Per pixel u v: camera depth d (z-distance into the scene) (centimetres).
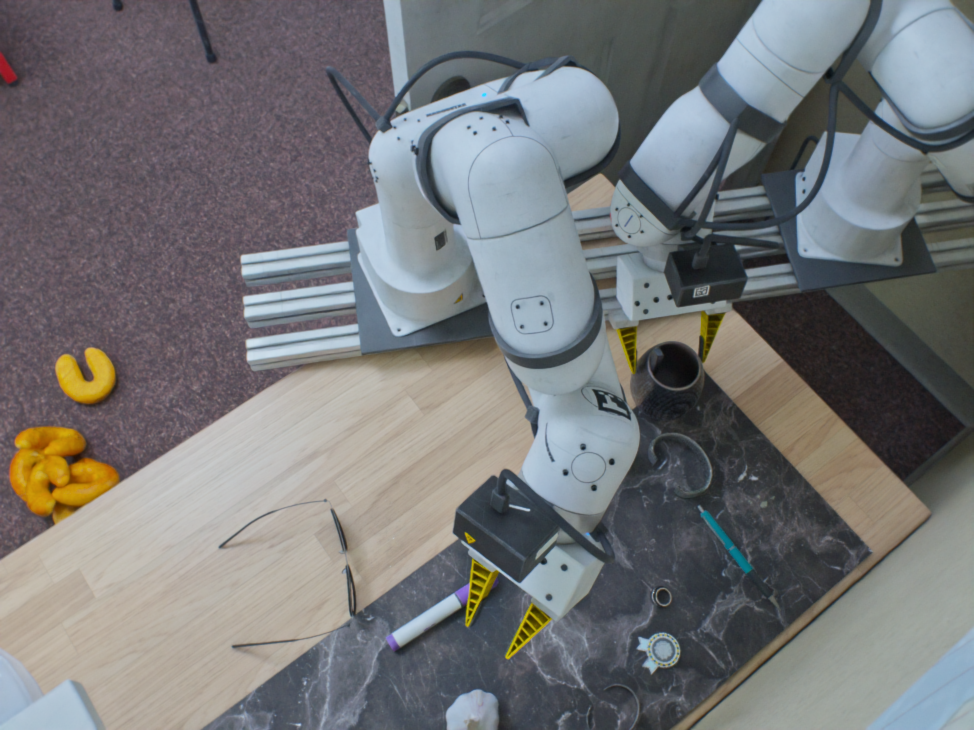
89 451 201.9
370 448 107.5
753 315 217.2
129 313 216.2
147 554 102.1
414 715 95.0
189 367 210.5
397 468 106.5
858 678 55.2
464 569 101.4
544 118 69.3
